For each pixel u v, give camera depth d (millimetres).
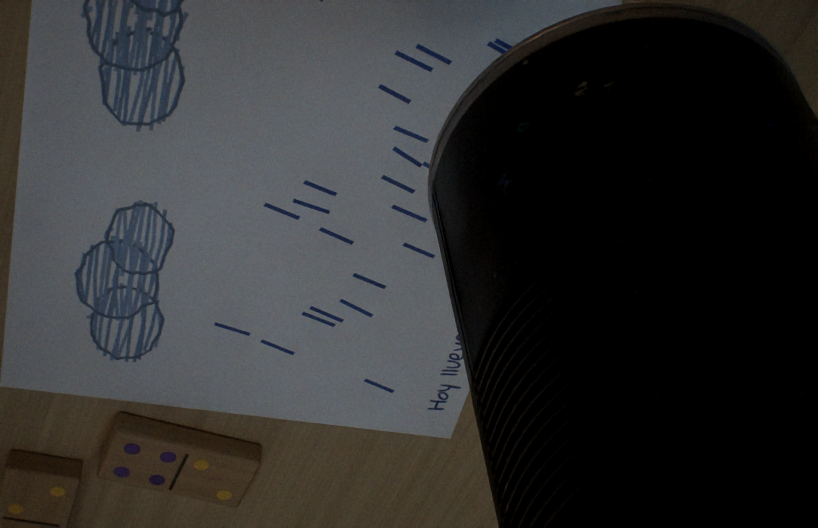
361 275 564
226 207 535
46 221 533
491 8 486
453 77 504
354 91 504
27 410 601
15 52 484
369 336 587
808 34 505
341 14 483
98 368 587
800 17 500
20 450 618
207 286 561
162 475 617
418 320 583
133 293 560
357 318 579
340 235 549
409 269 564
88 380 591
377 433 629
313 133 515
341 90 504
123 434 598
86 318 567
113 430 604
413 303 576
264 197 533
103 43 483
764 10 496
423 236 553
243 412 611
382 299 573
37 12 473
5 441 613
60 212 530
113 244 543
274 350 588
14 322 566
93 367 586
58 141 509
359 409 616
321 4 480
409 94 507
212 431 619
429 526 676
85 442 618
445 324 586
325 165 525
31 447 617
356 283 566
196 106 503
